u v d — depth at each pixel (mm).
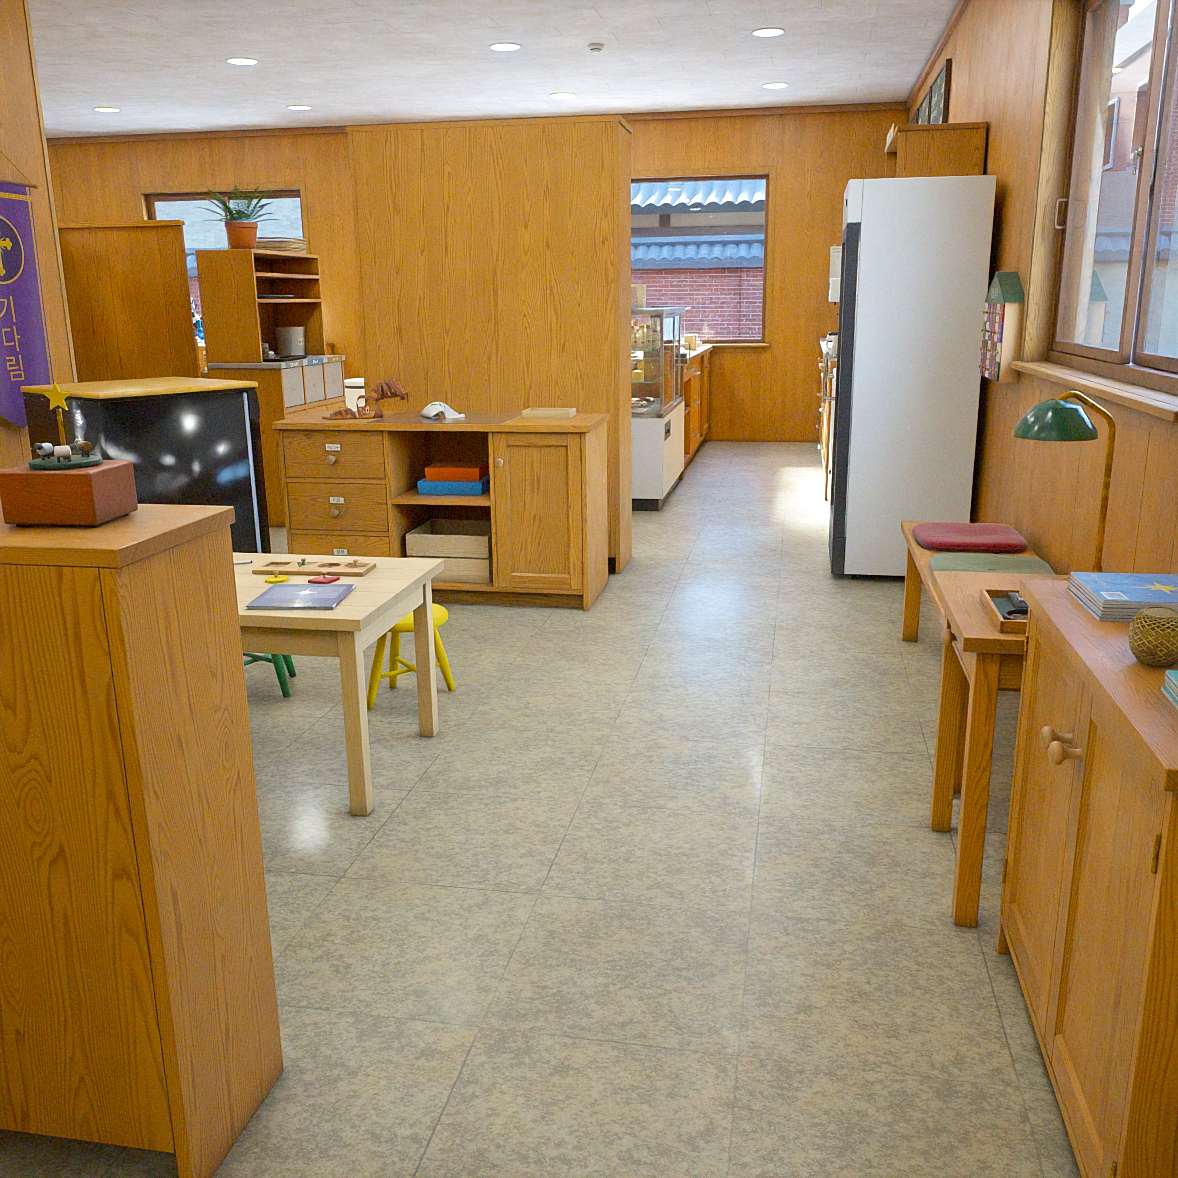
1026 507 3803
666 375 6369
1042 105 3749
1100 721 1481
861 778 2894
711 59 7171
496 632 4210
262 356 6158
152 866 1417
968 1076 1784
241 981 1662
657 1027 1913
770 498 6964
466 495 4580
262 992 1731
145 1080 1511
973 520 4924
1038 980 1793
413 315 4949
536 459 4366
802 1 5796
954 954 2115
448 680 3561
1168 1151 1300
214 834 1567
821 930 2201
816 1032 1896
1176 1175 1306
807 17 6127
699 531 5999
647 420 6423
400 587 2825
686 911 2275
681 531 6005
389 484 4498
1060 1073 1621
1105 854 1465
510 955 2129
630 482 5293
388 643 4090
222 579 1563
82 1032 1510
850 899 2313
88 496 1415
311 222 9962
